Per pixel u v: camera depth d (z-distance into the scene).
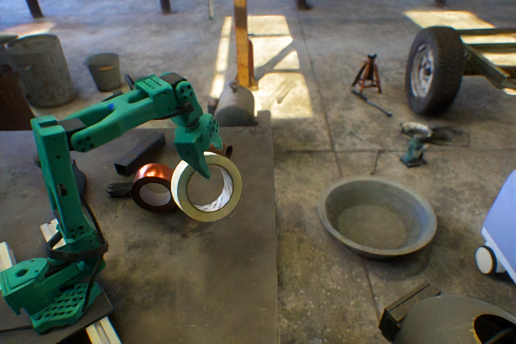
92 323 0.480
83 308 0.481
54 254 0.458
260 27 4.312
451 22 4.235
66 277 0.480
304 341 1.309
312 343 1.303
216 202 0.622
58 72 2.741
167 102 0.442
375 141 2.310
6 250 0.588
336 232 1.519
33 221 0.688
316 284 1.496
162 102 0.437
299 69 3.265
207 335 0.500
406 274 1.518
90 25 4.662
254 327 0.507
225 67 3.361
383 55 3.474
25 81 2.713
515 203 1.287
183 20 4.676
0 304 0.503
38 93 2.755
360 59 3.410
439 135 2.342
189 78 3.192
